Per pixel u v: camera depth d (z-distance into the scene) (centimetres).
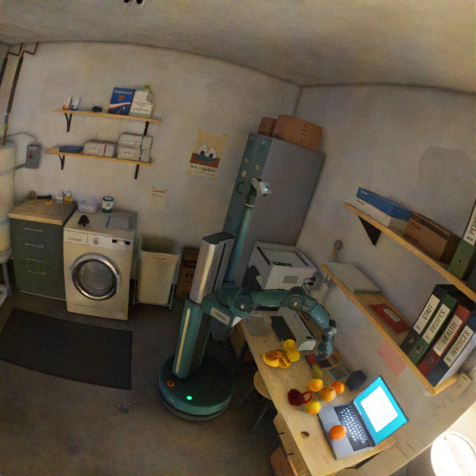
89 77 187.3
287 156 195.3
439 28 51.6
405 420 88.4
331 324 125.4
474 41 45.0
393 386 114.3
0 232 180.0
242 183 229.0
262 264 195.8
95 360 183.6
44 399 129.7
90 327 213.2
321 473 80.4
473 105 82.4
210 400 161.7
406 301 120.9
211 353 236.1
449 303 76.0
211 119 239.0
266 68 212.3
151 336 232.6
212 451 144.5
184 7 102.5
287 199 210.2
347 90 178.9
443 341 74.7
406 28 64.2
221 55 199.4
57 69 171.4
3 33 101.1
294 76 213.3
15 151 173.9
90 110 202.2
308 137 194.6
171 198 261.6
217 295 150.5
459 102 90.3
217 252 140.8
